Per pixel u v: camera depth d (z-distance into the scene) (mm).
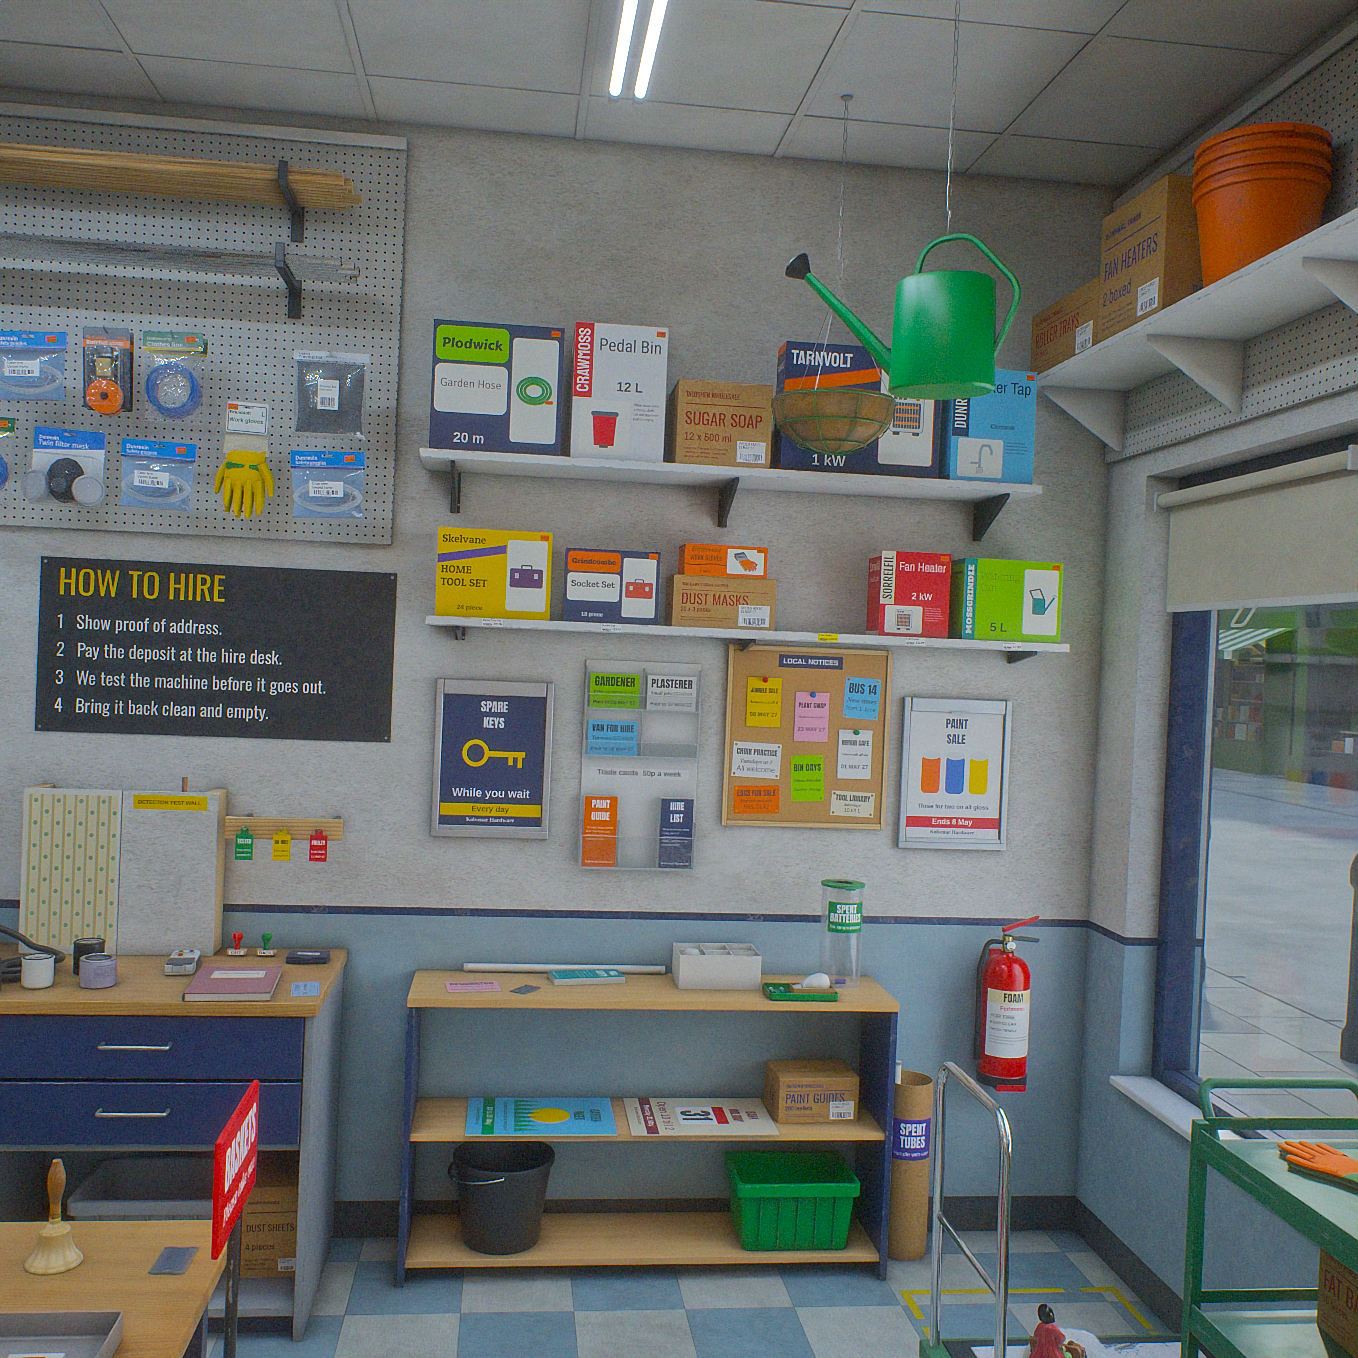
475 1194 3609
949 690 4024
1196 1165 2512
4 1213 3432
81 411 3690
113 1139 3185
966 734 4020
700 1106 3864
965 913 4043
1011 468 3765
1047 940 4076
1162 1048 3799
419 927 3846
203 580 3752
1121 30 3070
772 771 3950
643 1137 3633
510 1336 3325
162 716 3745
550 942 3893
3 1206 3423
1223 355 3287
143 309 3704
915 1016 4030
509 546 3665
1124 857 3865
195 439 3727
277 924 3798
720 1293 3596
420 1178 3860
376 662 3814
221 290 3729
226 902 3780
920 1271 3777
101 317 3691
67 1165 3741
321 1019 3385
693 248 3906
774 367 3941
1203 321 3127
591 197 3868
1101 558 4074
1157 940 3851
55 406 3681
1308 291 2852
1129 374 3709
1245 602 3361
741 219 3922
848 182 3958
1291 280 2779
